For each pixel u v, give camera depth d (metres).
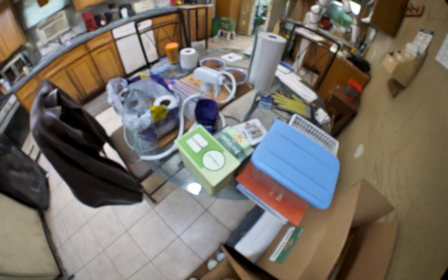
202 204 1.101
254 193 0.398
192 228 0.989
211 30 2.901
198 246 0.910
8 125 0.671
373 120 0.600
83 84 1.529
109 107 1.703
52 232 0.748
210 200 1.122
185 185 1.187
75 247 0.742
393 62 0.347
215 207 1.090
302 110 0.625
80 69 1.377
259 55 0.610
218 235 0.963
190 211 1.065
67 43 1.184
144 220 0.995
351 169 0.620
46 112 0.305
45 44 1.019
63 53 1.072
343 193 0.286
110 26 1.328
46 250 0.521
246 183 0.416
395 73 0.342
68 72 1.265
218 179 0.320
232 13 2.909
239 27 3.380
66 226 0.831
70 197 1.004
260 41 0.562
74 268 0.618
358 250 0.219
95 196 0.420
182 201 1.108
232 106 1.737
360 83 0.956
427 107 0.160
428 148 0.137
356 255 0.212
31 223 0.551
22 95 0.824
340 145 0.968
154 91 0.661
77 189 0.337
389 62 0.391
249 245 0.479
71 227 0.840
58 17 0.936
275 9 2.018
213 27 2.925
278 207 0.372
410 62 0.237
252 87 0.736
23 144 0.914
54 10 0.811
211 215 1.052
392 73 0.357
